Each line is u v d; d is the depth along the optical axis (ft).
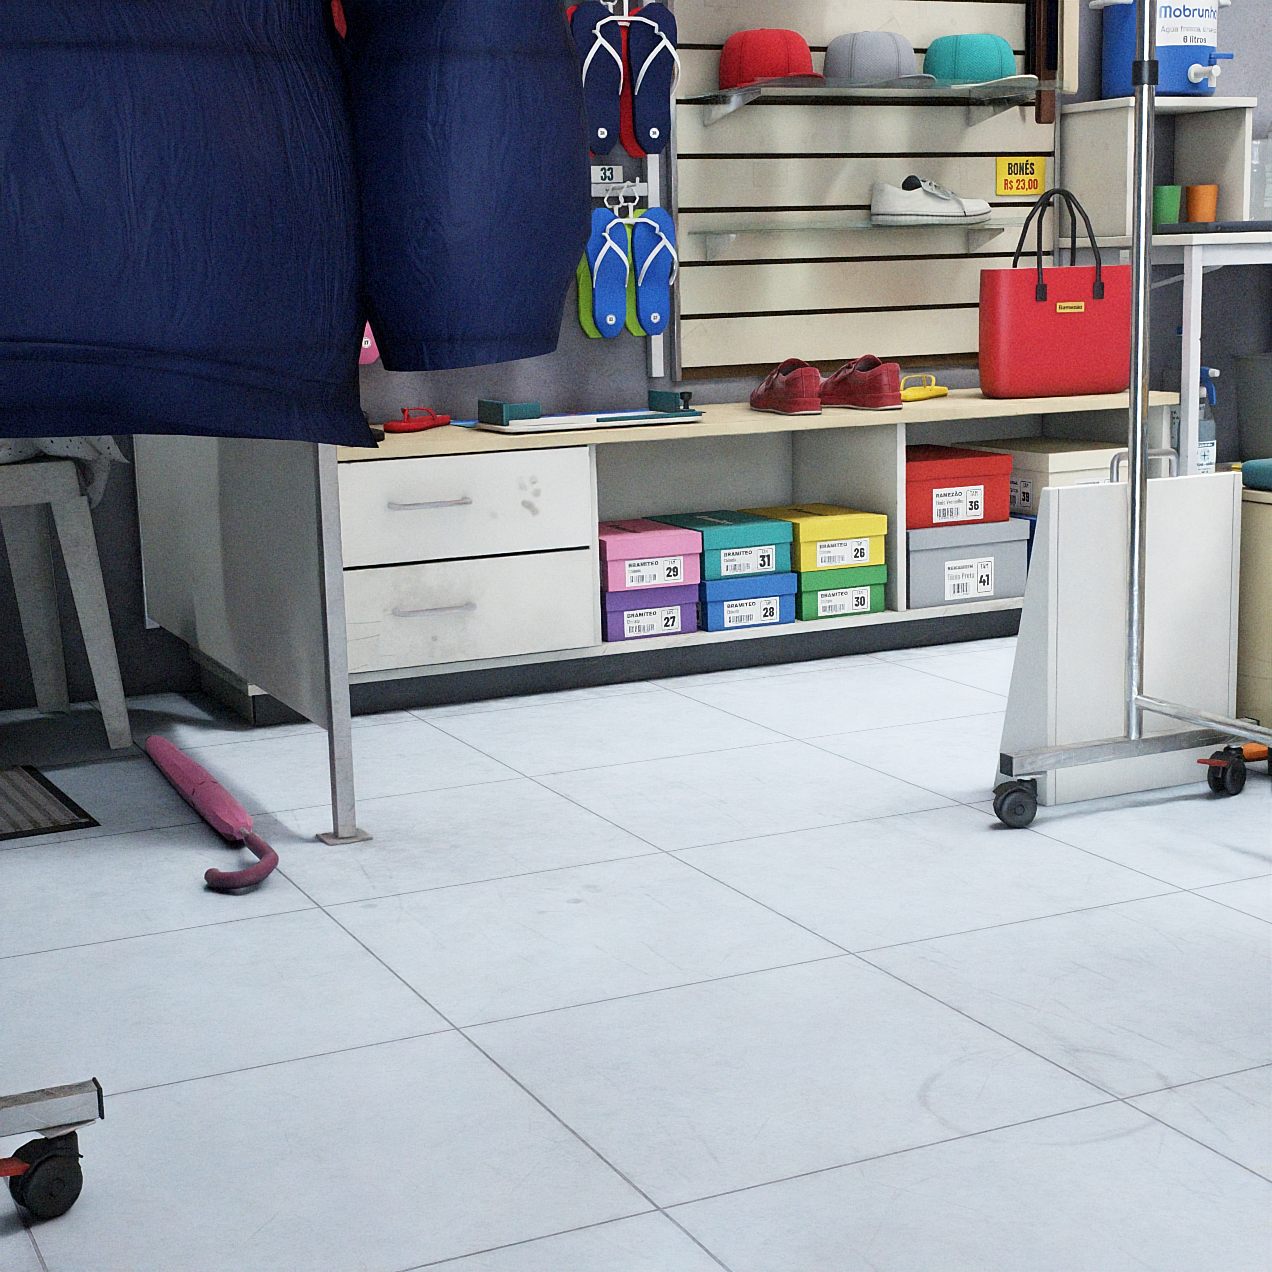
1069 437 14.299
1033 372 13.156
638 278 12.674
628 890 8.181
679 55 12.941
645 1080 6.297
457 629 11.477
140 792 9.913
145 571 11.958
